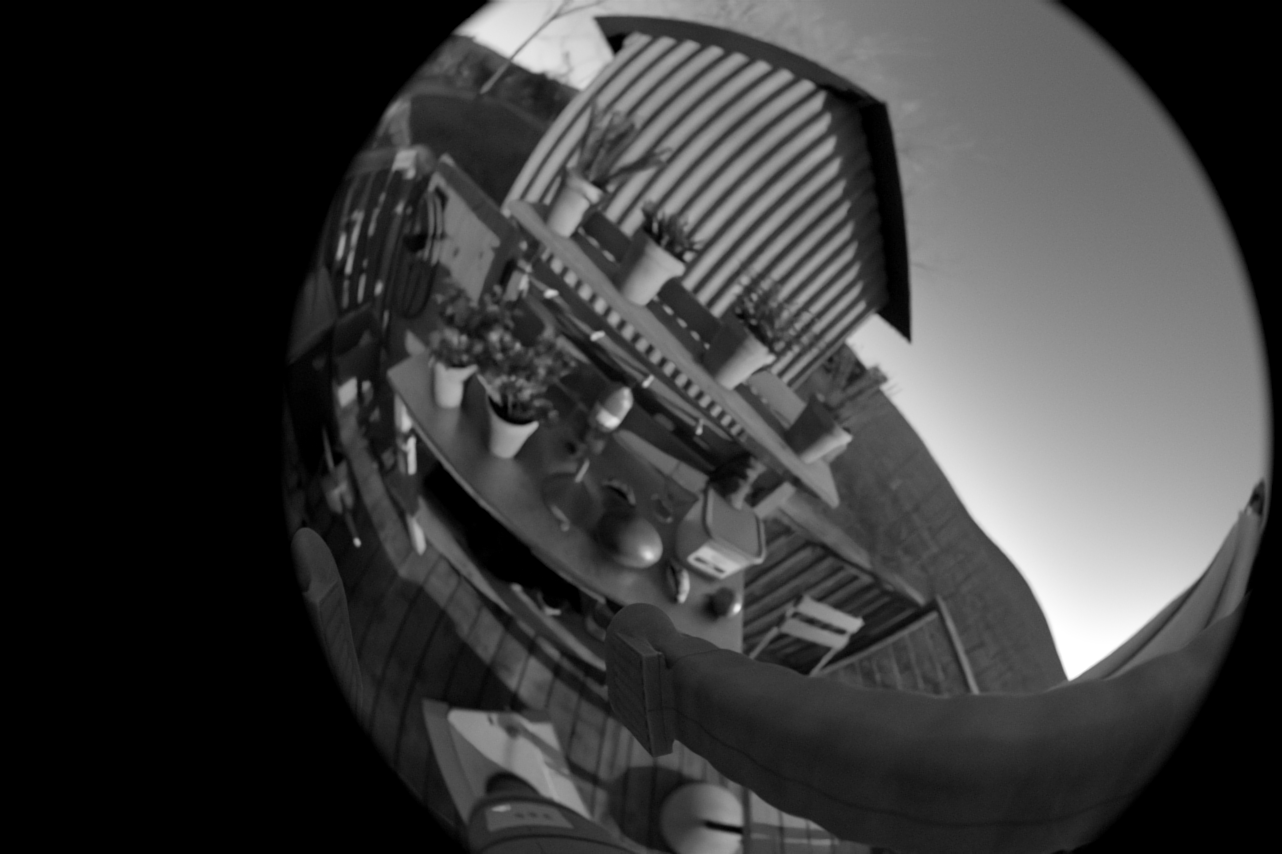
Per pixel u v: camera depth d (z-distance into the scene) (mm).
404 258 458
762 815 398
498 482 440
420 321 562
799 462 690
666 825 543
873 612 1433
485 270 556
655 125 1080
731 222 1601
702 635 612
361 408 443
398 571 436
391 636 271
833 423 647
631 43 646
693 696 69
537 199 1110
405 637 331
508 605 656
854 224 1775
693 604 656
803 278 1980
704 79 956
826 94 1139
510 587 699
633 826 481
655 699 71
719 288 1874
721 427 817
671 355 548
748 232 1674
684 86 969
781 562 1187
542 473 544
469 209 446
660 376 744
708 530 649
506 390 388
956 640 1129
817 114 1241
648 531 582
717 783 874
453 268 520
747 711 56
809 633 1088
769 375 757
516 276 563
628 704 75
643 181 1299
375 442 495
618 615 98
